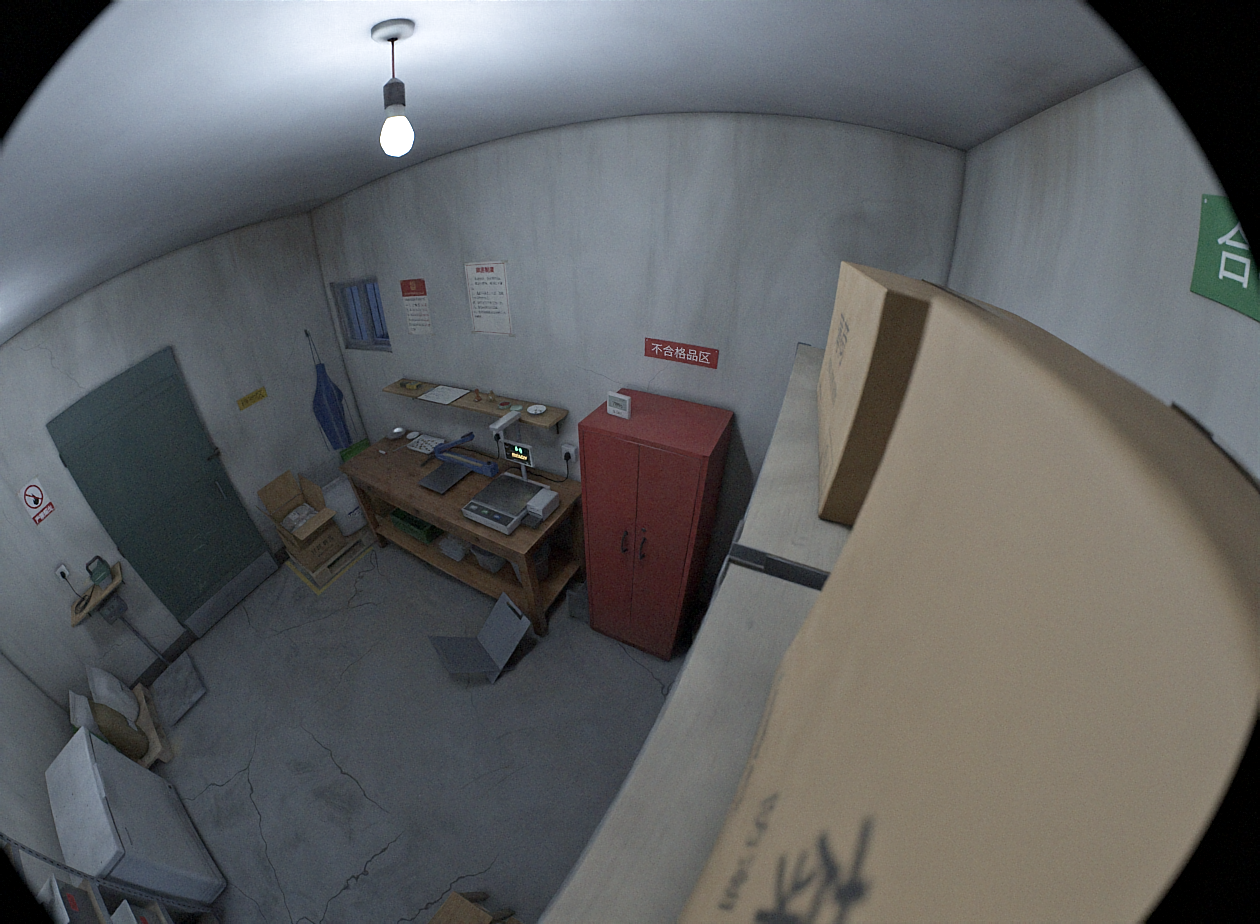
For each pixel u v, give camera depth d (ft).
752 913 0.250
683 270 4.894
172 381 5.751
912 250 3.313
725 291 4.799
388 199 6.218
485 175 5.193
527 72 2.295
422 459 8.887
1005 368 0.203
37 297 1.650
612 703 7.096
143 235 2.774
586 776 5.963
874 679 0.308
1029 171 1.247
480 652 7.523
